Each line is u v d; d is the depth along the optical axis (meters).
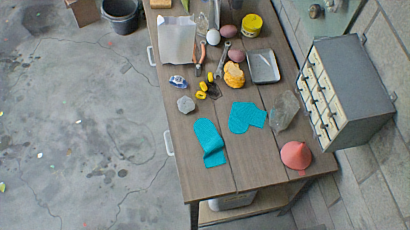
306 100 1.365
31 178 2.345
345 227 1.587
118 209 2.264
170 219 2.241
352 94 1.127
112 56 2.774
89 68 2.723
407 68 1.030
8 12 2.952
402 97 1.073
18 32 2.864
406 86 1.048
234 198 1.865
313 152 1.527
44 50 2.791
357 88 1.137
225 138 1.551
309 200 1.944
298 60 1.747
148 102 2.601
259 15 1.854
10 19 2.921
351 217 1.517
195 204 1.606
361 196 1.408
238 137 1.553
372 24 1.148
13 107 2.570
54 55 2.771
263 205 2.065
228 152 1.523
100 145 2.451
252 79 1.657
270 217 2.254
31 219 2.231
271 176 1.479
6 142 2.453
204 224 2.231
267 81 1.650
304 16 1.556
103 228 2.213
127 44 2.825
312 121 1.343
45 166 2.382
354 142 1.267
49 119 2.532
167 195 2.307
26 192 2.304
